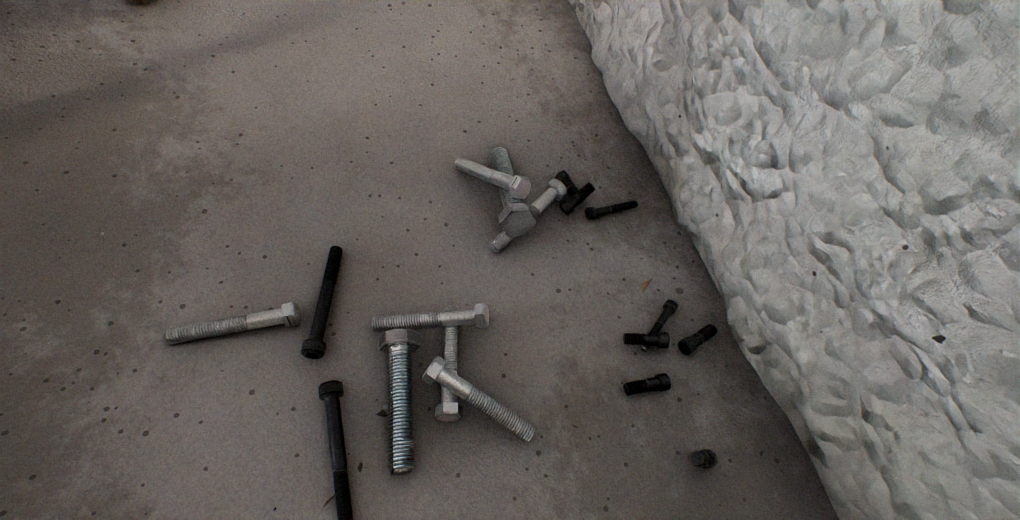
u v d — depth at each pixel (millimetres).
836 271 288
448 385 318
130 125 413
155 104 425
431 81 462
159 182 392
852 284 278
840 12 256
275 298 357
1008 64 199
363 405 329
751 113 325
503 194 386
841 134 265
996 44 201
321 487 306
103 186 387
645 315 374
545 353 355
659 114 410
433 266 378
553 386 345
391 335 328
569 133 447
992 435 229
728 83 338
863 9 246
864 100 247
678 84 388
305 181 403
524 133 443
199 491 301
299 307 356
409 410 318
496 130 442
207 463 308
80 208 377
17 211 372
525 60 483
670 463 329
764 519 319
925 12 220
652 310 376
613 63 459
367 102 445
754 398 352
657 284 386
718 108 346
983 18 203
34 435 309
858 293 273
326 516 300
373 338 350
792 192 305
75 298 347
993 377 226
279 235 380
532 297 373
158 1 477
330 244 380
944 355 237
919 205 234
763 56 299
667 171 420
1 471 301
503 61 480
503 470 319
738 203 351
